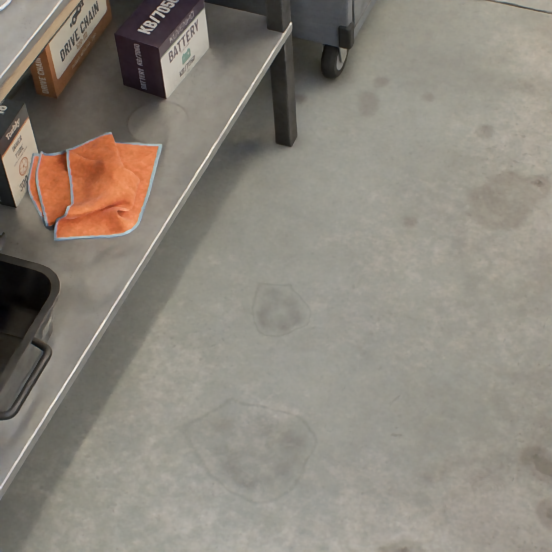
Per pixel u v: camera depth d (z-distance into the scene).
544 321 2.410
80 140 2.347
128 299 2.498
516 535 2.137
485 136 2.721
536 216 2.573
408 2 3.009
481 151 2.694
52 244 2.193
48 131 2.367
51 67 2.370
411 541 2.141
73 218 2.215
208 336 2.431
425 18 2.970
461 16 2.968
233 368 2.381
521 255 2.513
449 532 2.148
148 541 2.168
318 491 2.210
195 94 2.408
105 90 2.428
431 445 2.255
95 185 2.250
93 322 2.082
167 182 2.269
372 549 2.136
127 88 2.428
